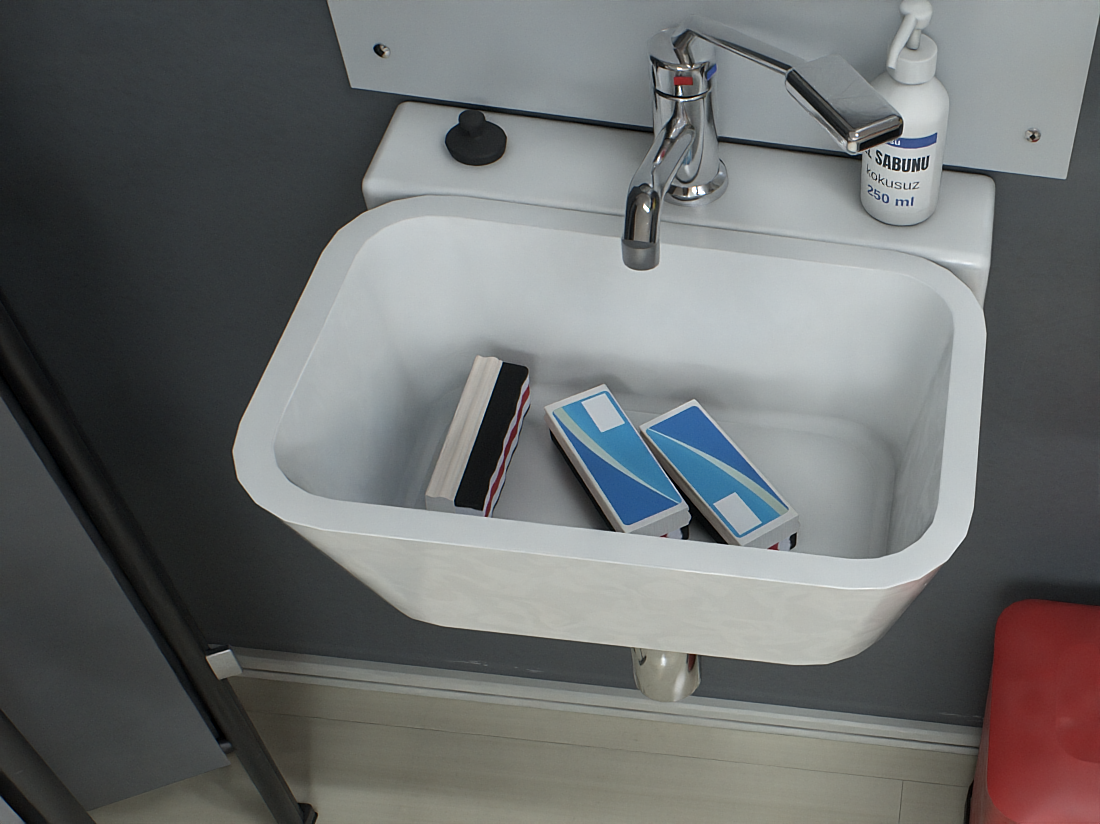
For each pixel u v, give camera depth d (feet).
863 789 5.596
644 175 2.896
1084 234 3.680
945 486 2.930
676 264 3.306
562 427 3.308
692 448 3.315
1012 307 3.896
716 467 3.289
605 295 3.366
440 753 5.521
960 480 2.943
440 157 3.368
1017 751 4.322
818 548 3.336
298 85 3.500
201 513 4.910
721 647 3.134
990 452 4.371
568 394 3.528
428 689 5.629
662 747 5.623
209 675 4.355
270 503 2.749
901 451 3.439
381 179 3.308
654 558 2.757
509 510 3.317
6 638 3.899
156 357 4.306
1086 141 3.457
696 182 3.326
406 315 3.325
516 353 3.480
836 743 5.704
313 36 3.388
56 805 3.249
